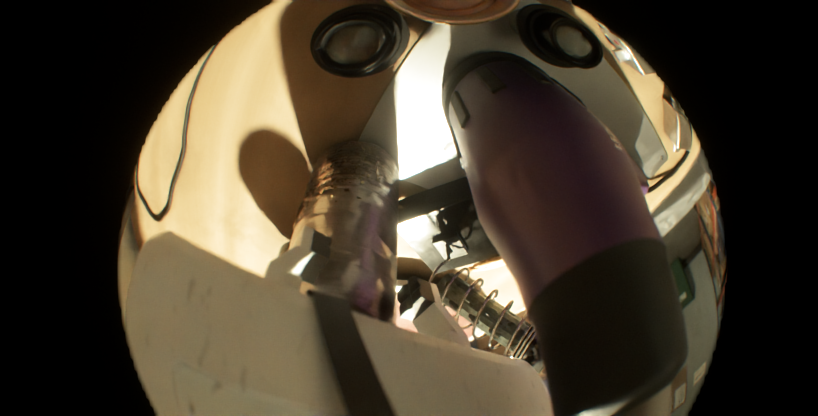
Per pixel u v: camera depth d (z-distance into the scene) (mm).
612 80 131
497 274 360
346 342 77
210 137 157
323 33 77
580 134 74
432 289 155
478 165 104
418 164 215
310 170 211
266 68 125
